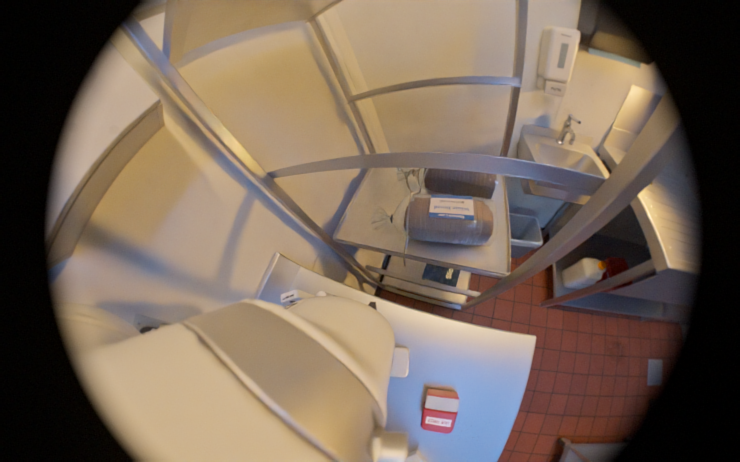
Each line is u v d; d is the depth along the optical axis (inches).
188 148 7.53
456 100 22.73
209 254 10.77
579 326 22.23
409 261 44.71
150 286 5.97
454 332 11.17
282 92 13.27
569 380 16.93
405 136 34.63
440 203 15.29
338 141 23.62
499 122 22.25
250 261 14.81
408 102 26.84
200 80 6.13
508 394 6.90
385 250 19.44
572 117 12.00
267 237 16.44
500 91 17.51
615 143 9.75
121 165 3.19
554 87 10.44
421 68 19.90
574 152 15.26
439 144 32.97
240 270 13.79
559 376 18.98
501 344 9.21
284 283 18.05
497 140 25.51
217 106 8.35
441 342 11.12
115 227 3.60
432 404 7.77
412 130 32.51
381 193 25.12
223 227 11.79
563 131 14.89
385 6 11.77
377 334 2.47
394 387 10.22
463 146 30.67
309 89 16.10
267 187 12.84
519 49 6.90
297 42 11.68
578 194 13.77
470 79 12.00
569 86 9.98
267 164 14.70
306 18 8.77
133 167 4.17
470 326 10.93
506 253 14.43
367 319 2.73
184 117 6.38
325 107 19.39
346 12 13.34
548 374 20.82
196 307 9.50
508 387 7.20
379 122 33.37
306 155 19.05
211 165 9.68
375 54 19.71
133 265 4.85
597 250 23.12
